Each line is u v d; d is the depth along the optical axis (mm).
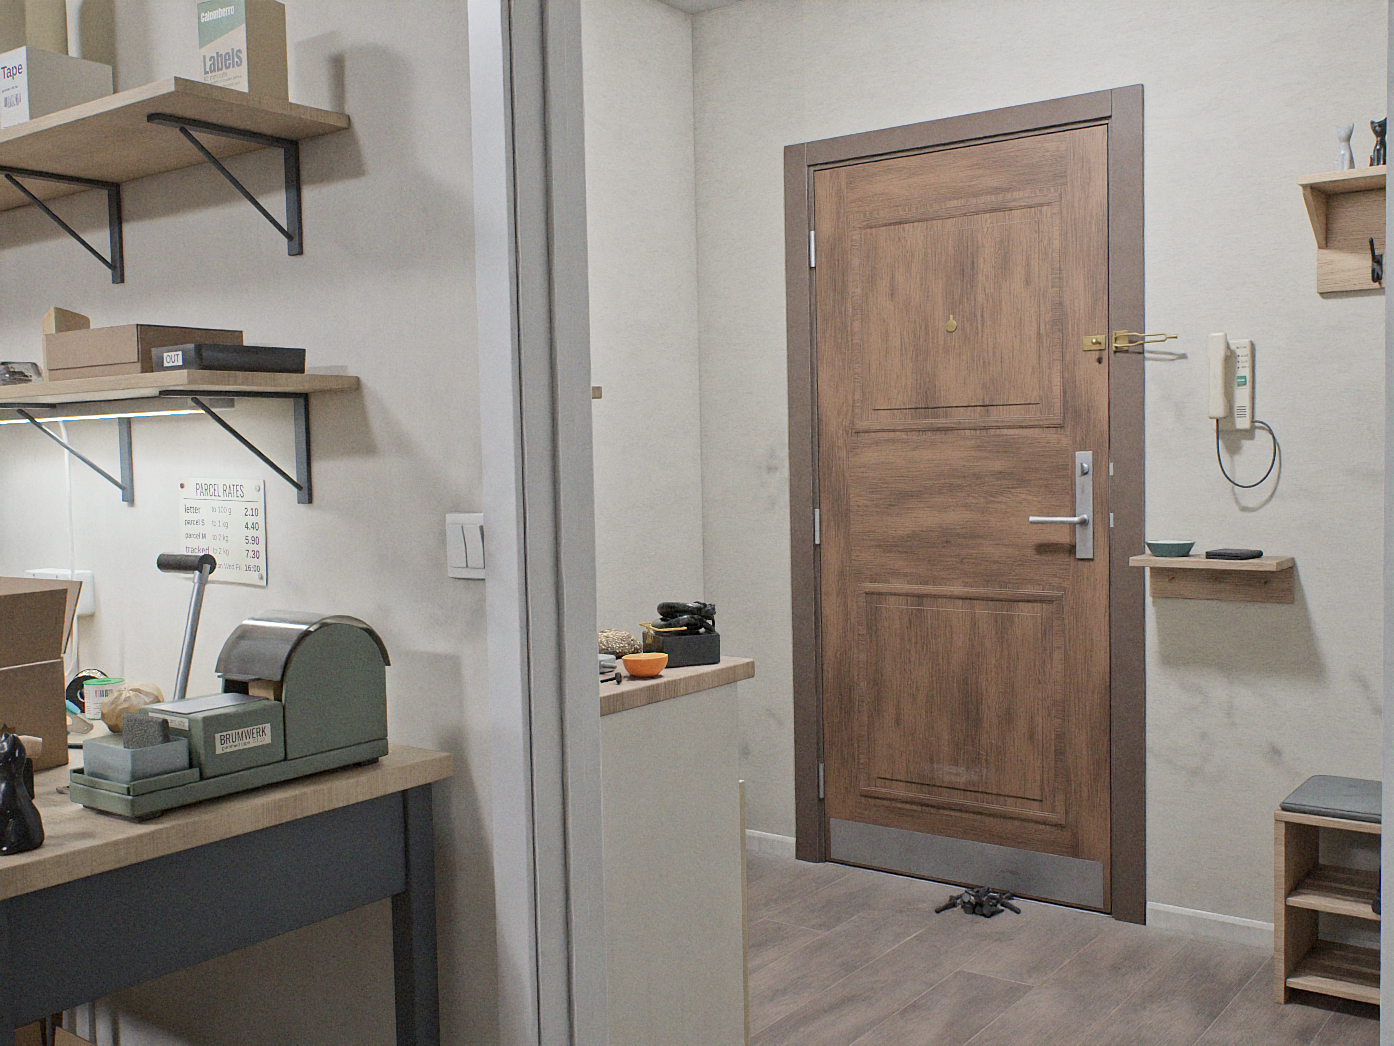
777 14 4009
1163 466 3422
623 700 2042
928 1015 2984
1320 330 3188
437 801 1786
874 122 3842
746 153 4102
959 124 3674
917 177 3773
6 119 1947
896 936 3466
